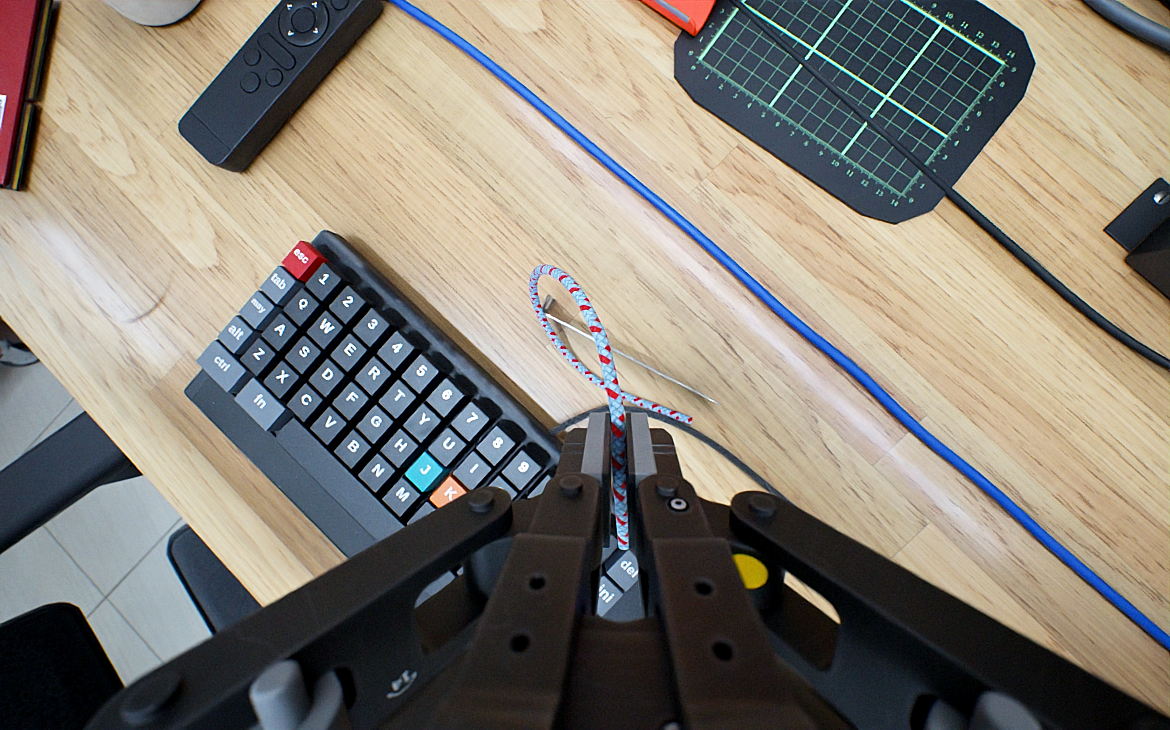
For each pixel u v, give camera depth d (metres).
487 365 0.249
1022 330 0.225
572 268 0.246
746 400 0.237
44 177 0.275
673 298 0.241
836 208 0.234
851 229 0.233
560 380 0.246
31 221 0.275
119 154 0.270
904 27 0.229
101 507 1.089
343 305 0.222
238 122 0.245
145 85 0.269
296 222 0.260
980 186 0.228
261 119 0.245
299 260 0.225
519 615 0.053
